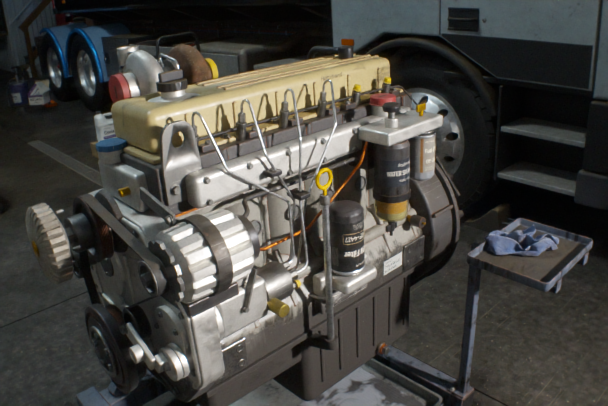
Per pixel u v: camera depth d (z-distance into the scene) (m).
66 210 4.248
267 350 1.350
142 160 1.132
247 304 1.168
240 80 1.345
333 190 1.453
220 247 0.988
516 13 2.767
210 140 1.157
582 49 2.567
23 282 3.215
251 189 1.192
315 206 1.447
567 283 2.872
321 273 1.404
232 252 1.013
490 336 2.513
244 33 5.757
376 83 1.541
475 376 2.269
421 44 3.258
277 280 1.244
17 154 5.850
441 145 3.460
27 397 2.268
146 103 1.169
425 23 3.203
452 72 3.230
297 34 4.899
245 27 5.714
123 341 1.188
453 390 1.932
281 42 4.846
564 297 2.753
